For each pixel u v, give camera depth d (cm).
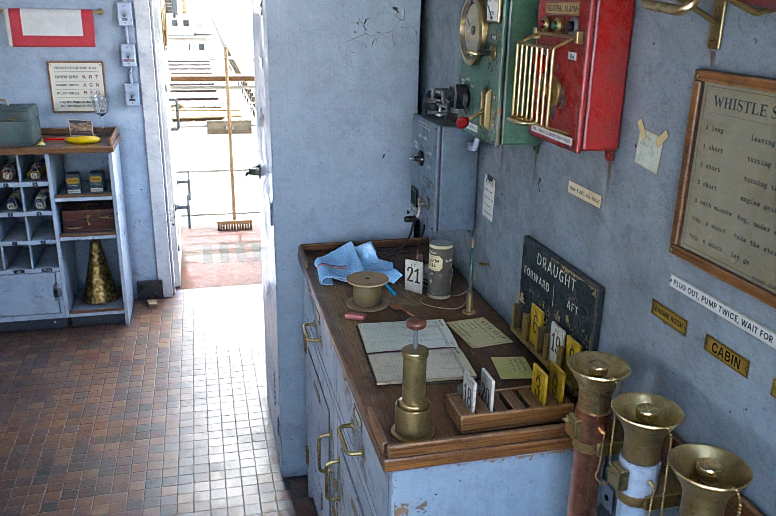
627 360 133.5
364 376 157.9
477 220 202.8
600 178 138.7
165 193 420.6
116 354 365.5
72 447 290.1
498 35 152.9
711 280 109.9
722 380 108.9
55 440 294.5
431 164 199.6
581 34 124.2
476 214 203.2
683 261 116.0
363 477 158.7
